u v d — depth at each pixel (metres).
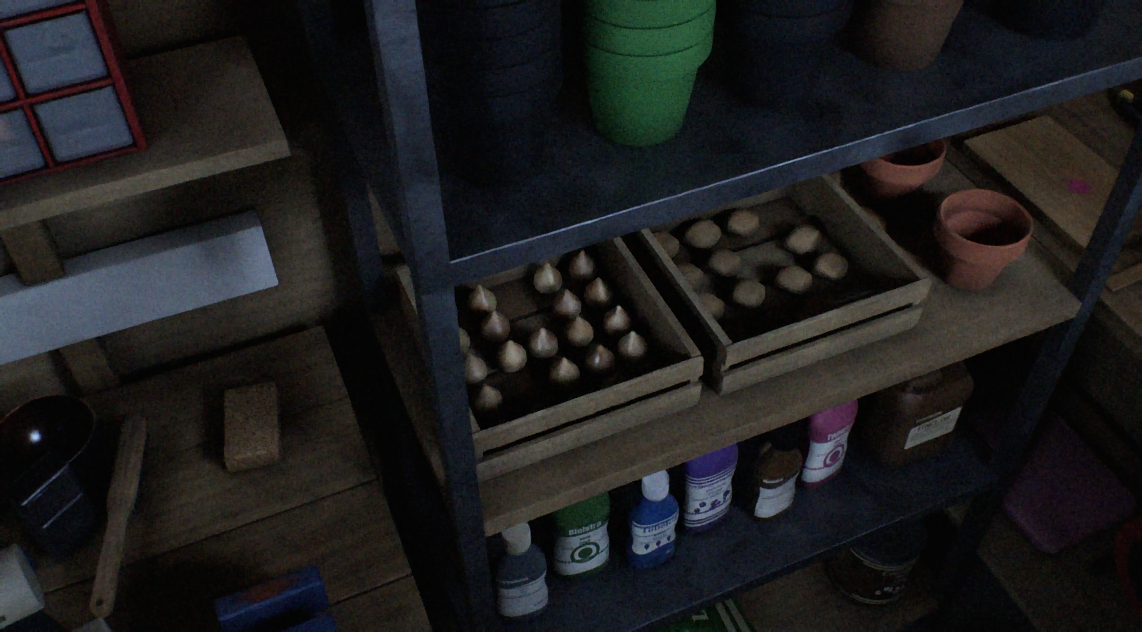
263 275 1.321
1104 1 1.092
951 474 1.698
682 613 1.544
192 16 1.114
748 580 1.567
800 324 1.262
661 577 1.571
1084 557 1.928
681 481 1.551
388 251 1.438
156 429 1.295
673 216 0.964
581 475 1.216
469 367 1.275
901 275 1.348
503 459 1.192
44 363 1.329
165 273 1.260
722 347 1.242
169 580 1.149
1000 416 2.125
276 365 1.367
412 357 1.348
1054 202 1.552
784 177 0.992
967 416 2.126
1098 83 1.097
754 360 1.329
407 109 0.768
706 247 1.464
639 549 1.538
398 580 1.147
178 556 1.170
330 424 1.298
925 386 1.583
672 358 1.290
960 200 1.422
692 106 1.044
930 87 1.061
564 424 1.259
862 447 1.737
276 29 1.162
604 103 0.970
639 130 0.981
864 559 1.878
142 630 1.107
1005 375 2.237
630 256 1.347
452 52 0.837
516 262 0.920
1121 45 1.115
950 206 1.421
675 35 0.896
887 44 1.058
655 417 1.271
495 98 0.864
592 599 1.546
